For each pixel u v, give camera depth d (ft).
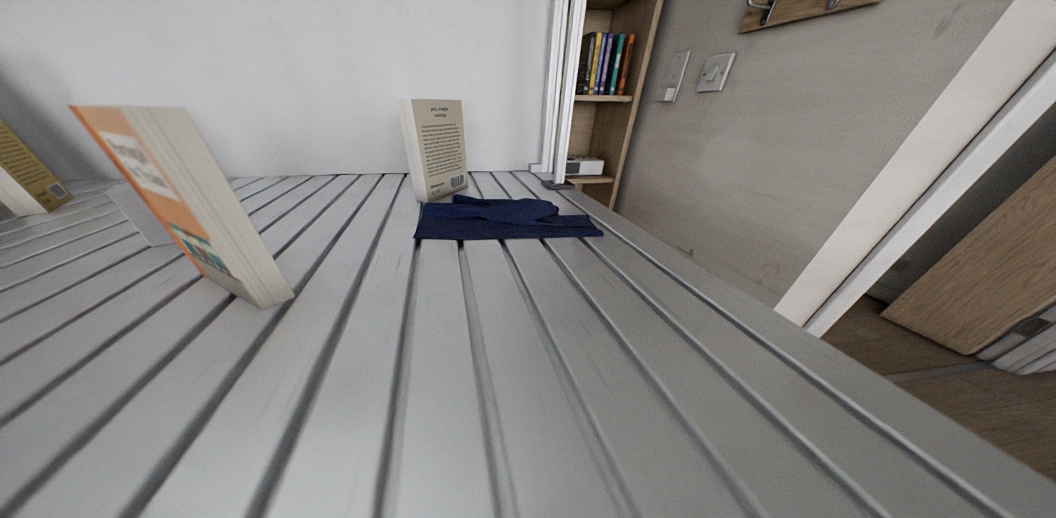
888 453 0.588
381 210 1.870
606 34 3.059
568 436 0.611
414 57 2.347
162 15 1.989
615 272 1.258
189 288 1.074
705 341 0.862
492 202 2.022
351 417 0.642
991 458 0.581
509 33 2.344
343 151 2.686
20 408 0.665
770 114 2.115
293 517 0.487
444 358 0.793
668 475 0.548
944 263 4.344
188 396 0.683
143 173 0.781
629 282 1.164
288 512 0.493
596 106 4.137
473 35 2.322
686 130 2.859
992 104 1.462
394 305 0.998
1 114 2.175
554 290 1.089
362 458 0.569
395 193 2.241
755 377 0.749
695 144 2.775
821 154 1.855
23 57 2.018
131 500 0.508
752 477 0.547
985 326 4.083
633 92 3.320
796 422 0.643
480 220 1.690
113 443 0.588
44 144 2.331
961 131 1.531
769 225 2.210
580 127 4.280
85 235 1.490
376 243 1.518
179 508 0.496
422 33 2.270
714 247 2.703
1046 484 0.542
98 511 0.491
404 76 2.403
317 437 0.603
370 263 1.329
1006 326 3.927
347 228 1.599
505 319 0.939
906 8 1.458
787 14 1.895
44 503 0.500
